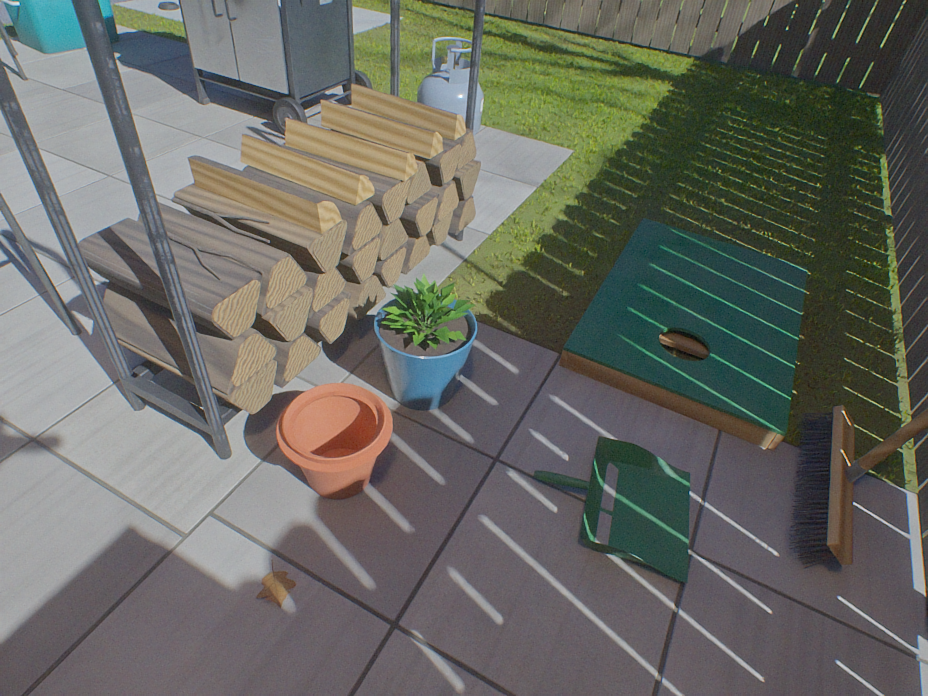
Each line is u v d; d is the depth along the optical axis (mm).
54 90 2990
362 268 1523
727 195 2660
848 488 1329
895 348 1886
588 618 1160
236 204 1384
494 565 1229
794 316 1858
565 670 1084
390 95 1799
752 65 4210
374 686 1040
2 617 1079
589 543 1240
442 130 1768
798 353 1840
